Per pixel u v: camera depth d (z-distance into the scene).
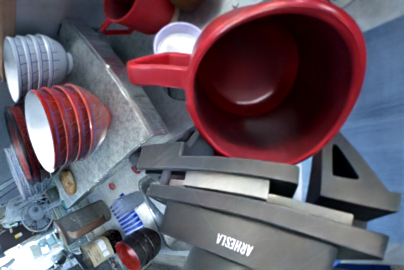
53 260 8.418
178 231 0.074
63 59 0.181
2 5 0.082
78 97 0.164
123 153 0.249
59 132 0.165
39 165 0.295
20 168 0.430
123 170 0.471
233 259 0.052
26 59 0.146
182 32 0.093
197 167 0.066
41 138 0.246
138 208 0.503
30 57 0.147
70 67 0.215
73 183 0.470
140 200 0.476
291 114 0.050
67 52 0.194
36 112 0.210
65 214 1.210
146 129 0.190
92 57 0.173
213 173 0.061
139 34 0.181
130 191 0.494
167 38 0.104
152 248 0.439
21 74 0.160
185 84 0.059
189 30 0.087
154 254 0.449
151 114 0.192
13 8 0.093
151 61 0.075
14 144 0.384
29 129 0.231
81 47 0.172
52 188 1.178
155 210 0.406
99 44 0.169
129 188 0.491
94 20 0.175
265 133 0.071
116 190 0.556
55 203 1.041
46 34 0.175
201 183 0.066
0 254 0.882
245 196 0.051
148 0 0.087
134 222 0.546
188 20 0.111
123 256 0.507
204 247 0.063
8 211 1.188
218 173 0.060
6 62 0.183
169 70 0.057
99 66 0.177
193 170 0.069
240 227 0.051
